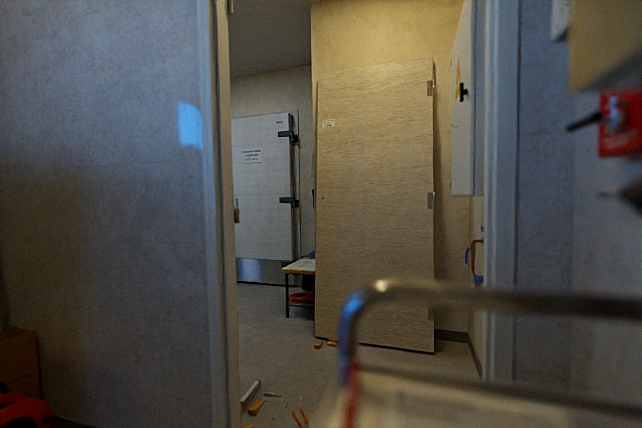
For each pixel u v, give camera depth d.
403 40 2.122
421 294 0.311
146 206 1.116
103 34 1.137
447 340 2.130
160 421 1.152
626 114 0.454
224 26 1.062
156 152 1.086
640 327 0.489
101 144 1.172
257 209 3.573
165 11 1.039
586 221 0.644
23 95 1.307
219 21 1.016
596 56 0.253
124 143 1.133
